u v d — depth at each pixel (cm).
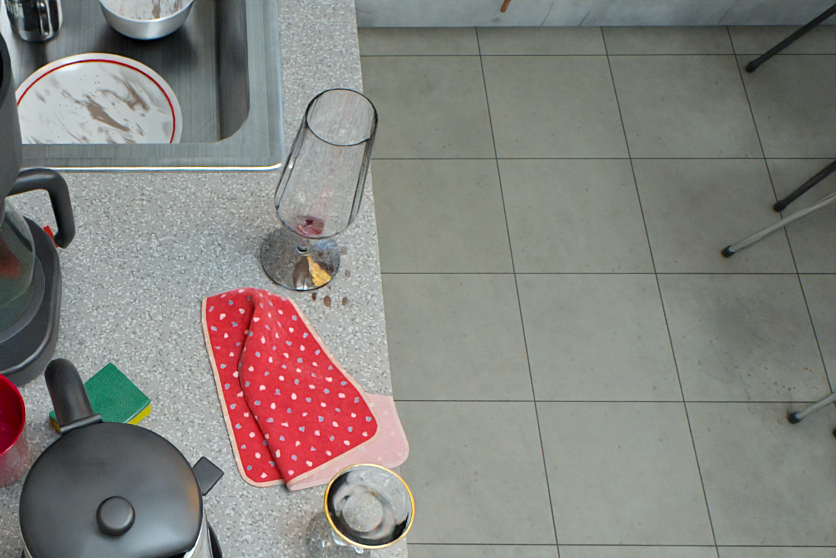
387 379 76.0
